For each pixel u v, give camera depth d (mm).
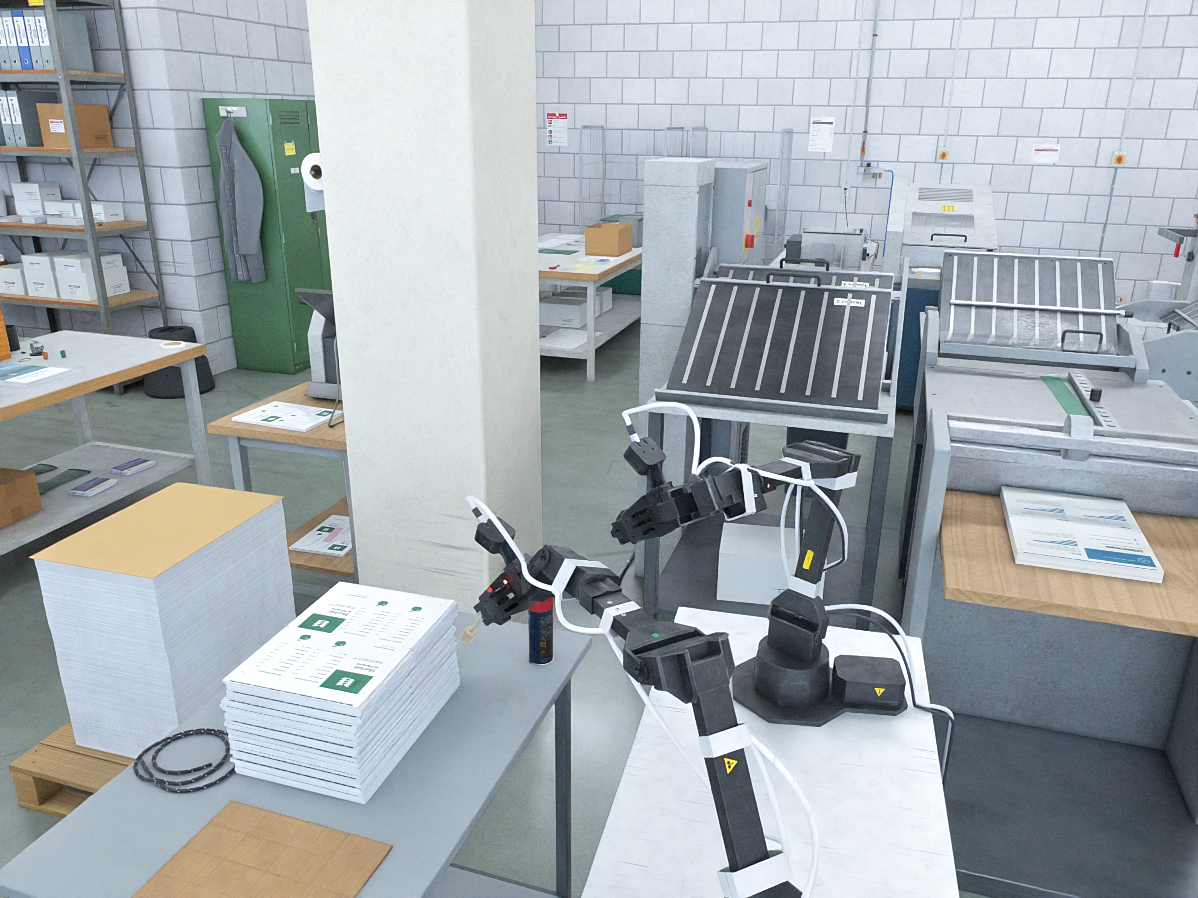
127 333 6331
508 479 2773
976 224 5880
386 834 1203
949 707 2714
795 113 8216
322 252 6447
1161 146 7470
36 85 5895
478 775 1313
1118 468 2356
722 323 2814
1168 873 2141
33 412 5479
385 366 2575
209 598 2338
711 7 8140
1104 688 2554
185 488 2633
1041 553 2066
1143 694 2527
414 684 1359
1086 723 2603
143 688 2270
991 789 2403
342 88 2344
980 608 2587
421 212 2390
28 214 6004
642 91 8551
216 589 2360
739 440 3901
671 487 1327
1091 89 7488
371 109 2339
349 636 1365
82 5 5562
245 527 2445
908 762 1438
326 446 2875
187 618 2267
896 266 5322
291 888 1111
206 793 1271
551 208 9179
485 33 2292
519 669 1566
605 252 6727
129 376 3675
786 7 7961
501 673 1554
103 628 2239
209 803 1252
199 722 1418
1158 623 1861
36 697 2823
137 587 2161
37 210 5970
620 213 8987
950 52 7702
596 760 2581
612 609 1143
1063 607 1909
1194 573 2045
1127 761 2516
